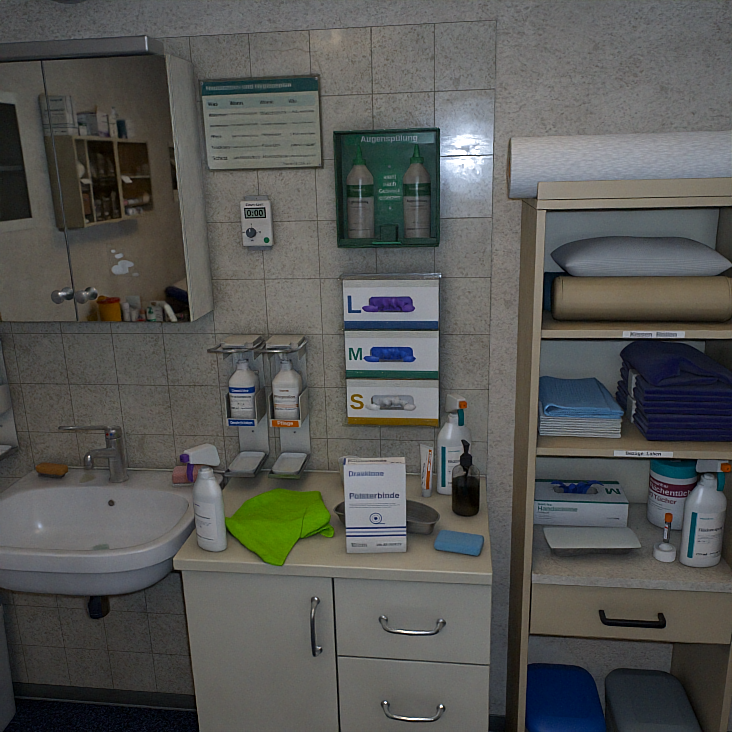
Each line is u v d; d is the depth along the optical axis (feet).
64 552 5.446
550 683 6.294
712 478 5.168
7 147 5.634
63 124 5.527
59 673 7.746
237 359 6.460
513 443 6.391
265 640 5.389
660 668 6.823
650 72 5.434
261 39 5.700
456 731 5.393
